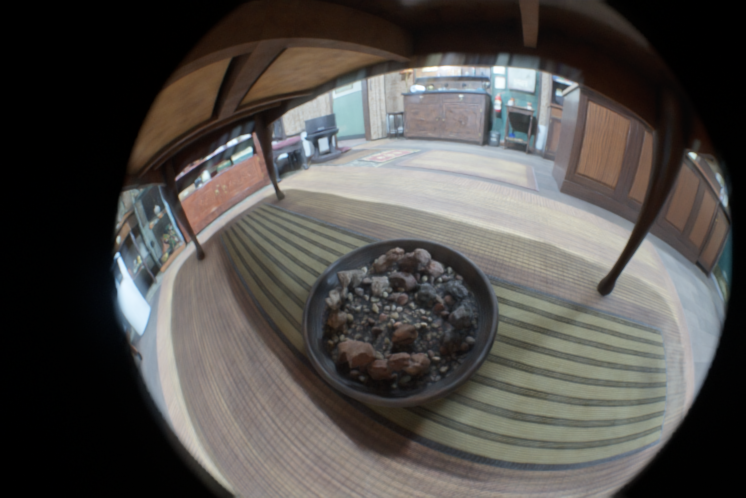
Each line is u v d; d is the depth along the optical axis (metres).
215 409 0.148
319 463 0.167
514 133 2.590
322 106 2.042
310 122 1.916
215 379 0.223
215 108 0.207
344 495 0.113
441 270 0.519
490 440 0.227
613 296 0.453
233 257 0.653
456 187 1.135
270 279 0.555
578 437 0.168
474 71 2.089
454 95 2.213
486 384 0.326
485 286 0.448
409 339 0.359
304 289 0.529
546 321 0.429
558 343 0.373
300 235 0.767
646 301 0.391
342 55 0.267
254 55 0.086
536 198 1.053
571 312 0.437
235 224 0.941
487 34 0.234
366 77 0.433
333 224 0.826
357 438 0.235
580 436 0.168
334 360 0.336
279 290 0.519
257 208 1.105
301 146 1.665
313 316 0.401
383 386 0.303
